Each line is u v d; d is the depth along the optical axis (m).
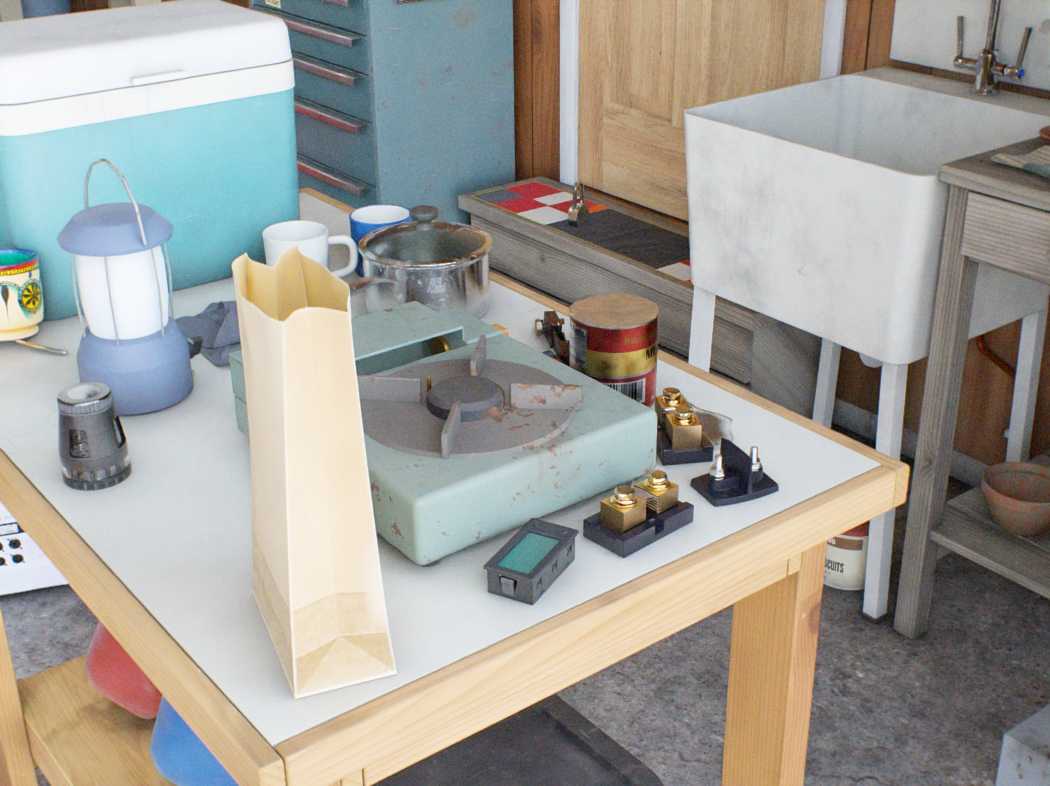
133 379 1.412
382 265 1.600
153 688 1.906
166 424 1.416
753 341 3.019
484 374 1.328
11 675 1.972
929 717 2.288
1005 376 2.834
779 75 3.120
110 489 1.294
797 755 1.471
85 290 1.395
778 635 1.409
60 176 1.607
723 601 1.291
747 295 2.539
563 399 1.251
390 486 1.143
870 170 2.208
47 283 1.648
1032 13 2.556
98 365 1.411
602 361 1.397
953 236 2.170
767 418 1.413
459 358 1.367
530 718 1.599
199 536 1.216
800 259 2.399
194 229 1.739
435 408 1.245
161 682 1.070
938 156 2.665
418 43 3.630
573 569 1.161
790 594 1.377
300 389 0.932
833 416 3.259
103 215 1.381
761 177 2.410
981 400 2.899
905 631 2.489
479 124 3.843
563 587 1.137
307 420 0.945
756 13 3.114
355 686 1.021
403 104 3.666
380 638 1.017
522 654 1.064
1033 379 2.609
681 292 3.104
